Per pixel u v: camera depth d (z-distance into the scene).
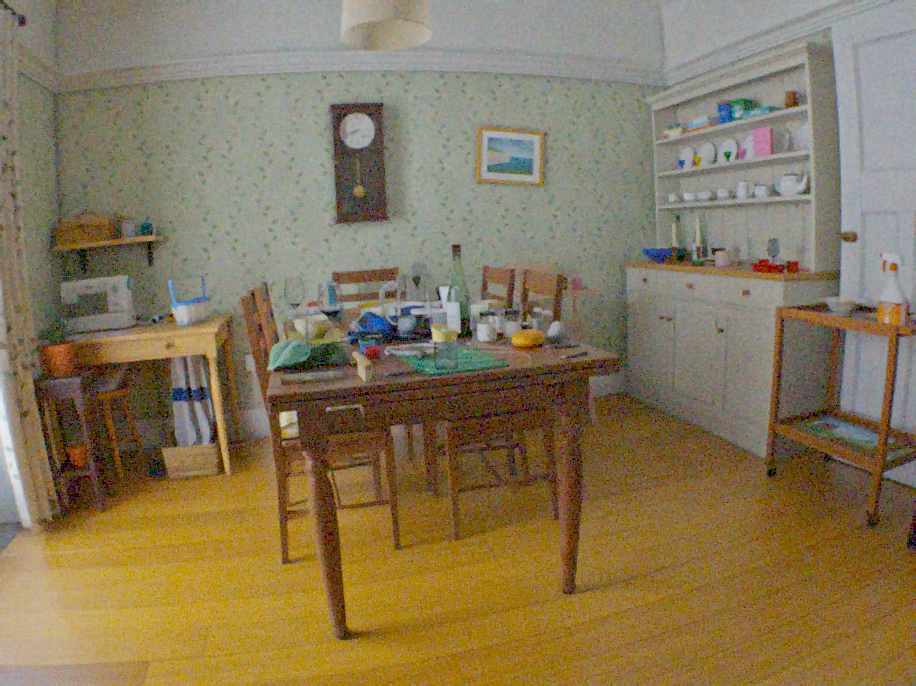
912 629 1.241
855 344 2.286
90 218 2.681
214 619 1.581
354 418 1.417
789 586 1.559
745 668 1.253
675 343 3.217
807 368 2.461
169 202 2.971
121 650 1.398
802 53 2.256
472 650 1.449
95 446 2.986
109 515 2.254
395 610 1.645
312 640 1.501
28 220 2.421
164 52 2.823
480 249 3.478
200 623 1.557
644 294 3.478
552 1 3.338
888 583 1.465
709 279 2.853
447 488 2.521
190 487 2.575
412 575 1.838
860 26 1.990
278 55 2.916
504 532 2.100
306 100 3.079
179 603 1.653
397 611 1.640
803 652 1.265
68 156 2.772
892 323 1.717
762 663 1.258
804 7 2.392
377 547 2.028
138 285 2.993
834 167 2.360
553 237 3.588
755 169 2.922
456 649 1.456
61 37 2.642
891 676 1.100
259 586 1.771
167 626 1.530
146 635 1.478
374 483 2.357
